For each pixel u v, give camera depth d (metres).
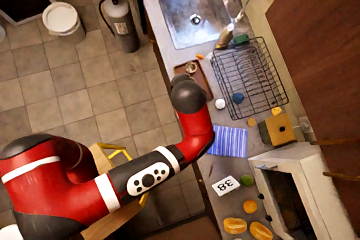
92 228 1.092
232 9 1.346
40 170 0.417
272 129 1.107
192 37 1.482
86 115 2.051
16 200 0.401
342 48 0.478
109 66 2.145
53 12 1.938
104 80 2.119
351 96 0.492
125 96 2.109
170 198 1.990
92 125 2.040
